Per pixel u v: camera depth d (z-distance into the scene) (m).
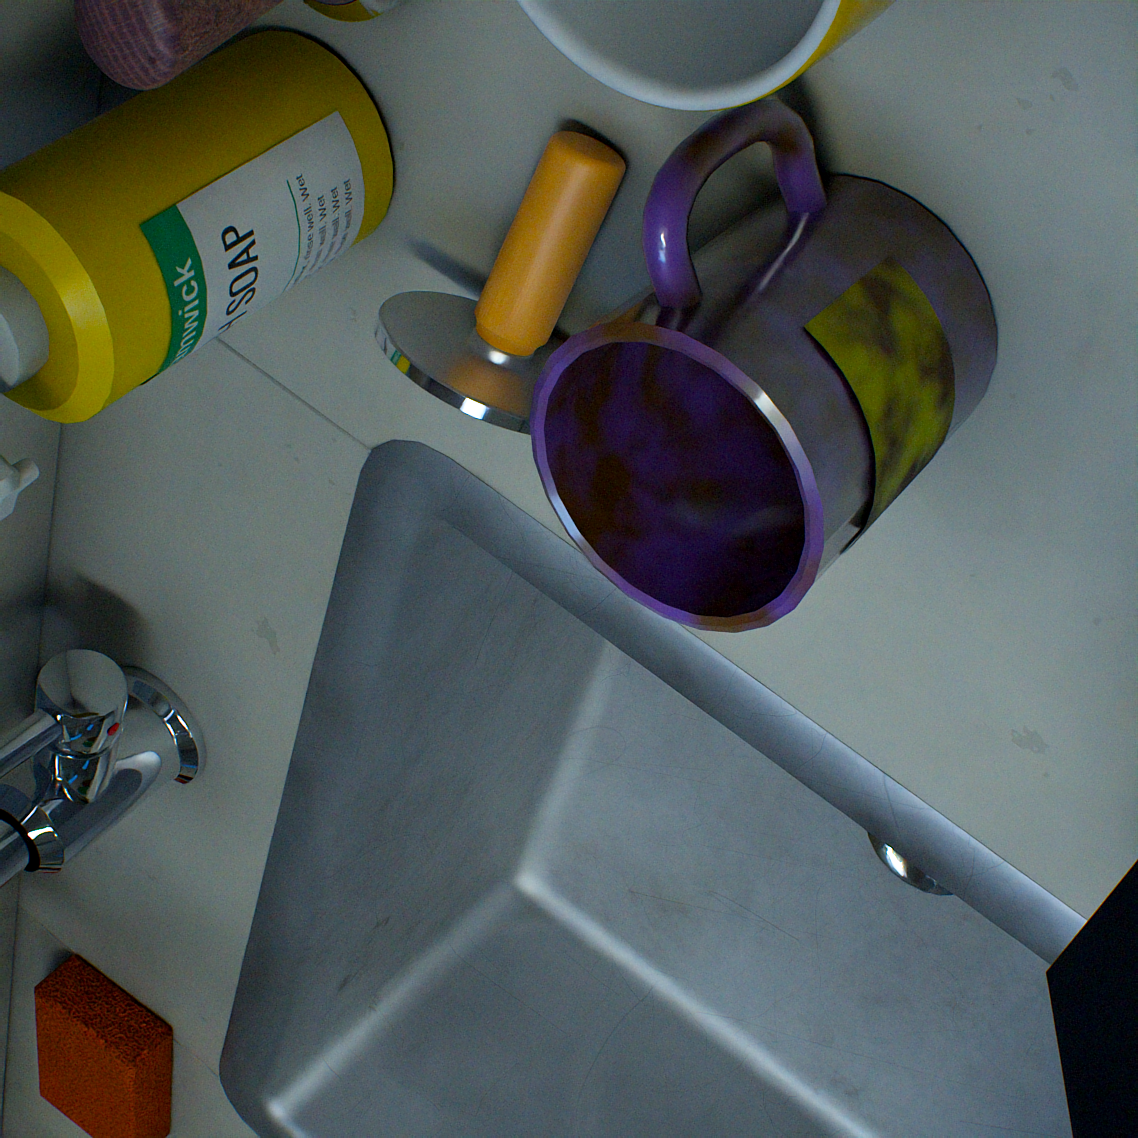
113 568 0.856
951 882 0.667
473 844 1.037
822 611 0.644
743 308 0.504
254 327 0.731
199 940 0.970
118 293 0.573
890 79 0.537
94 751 0.820
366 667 0.787
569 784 1.070
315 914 0.903
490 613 0.845
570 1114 1.050
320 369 0.722
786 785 0.982
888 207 0.545
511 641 0.889
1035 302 0.546
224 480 0.784
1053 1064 0.970
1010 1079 0.993
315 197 0.624
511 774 1.015
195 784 0.903
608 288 0.629
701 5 0.470
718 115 0.510
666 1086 1.072
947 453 0.587
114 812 0.857
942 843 0.661
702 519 0.563
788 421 0.488
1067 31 0.501
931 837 0.662
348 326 0.703
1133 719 0.595
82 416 0.597
